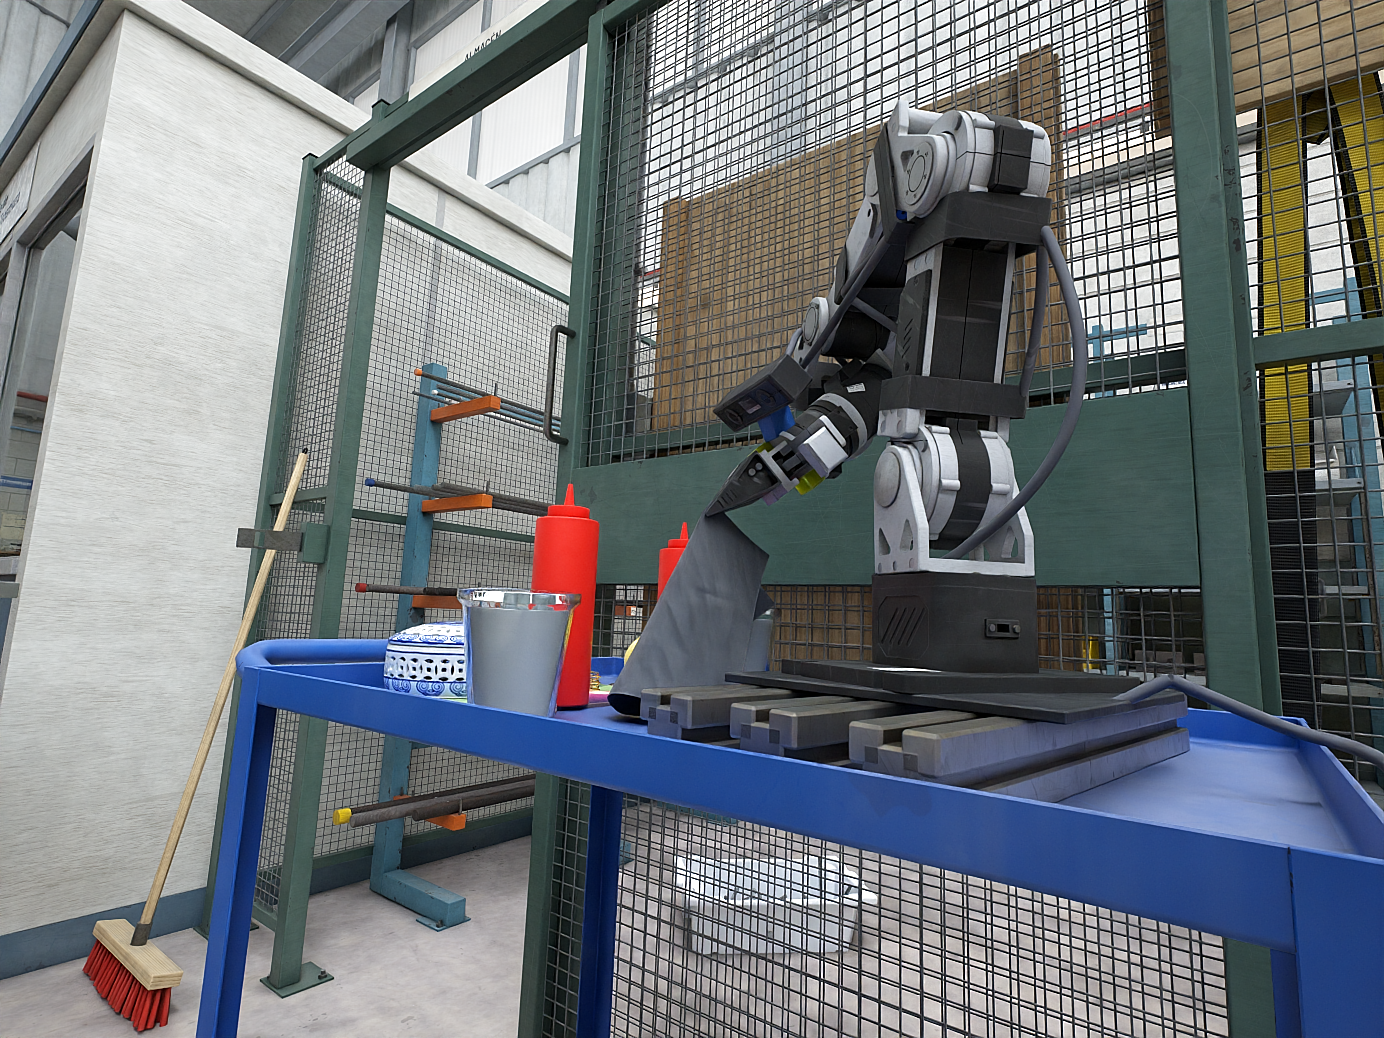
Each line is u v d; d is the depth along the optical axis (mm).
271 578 2086
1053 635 824
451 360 2736
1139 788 378
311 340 2315
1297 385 770
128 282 1932
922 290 460
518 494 2960
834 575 914
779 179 1186
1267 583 686
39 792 1732
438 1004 1635
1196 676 2390
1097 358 781
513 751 384
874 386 611
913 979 1845
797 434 589
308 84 2314
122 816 1858
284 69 2256
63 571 1791
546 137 5963
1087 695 394
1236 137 755
